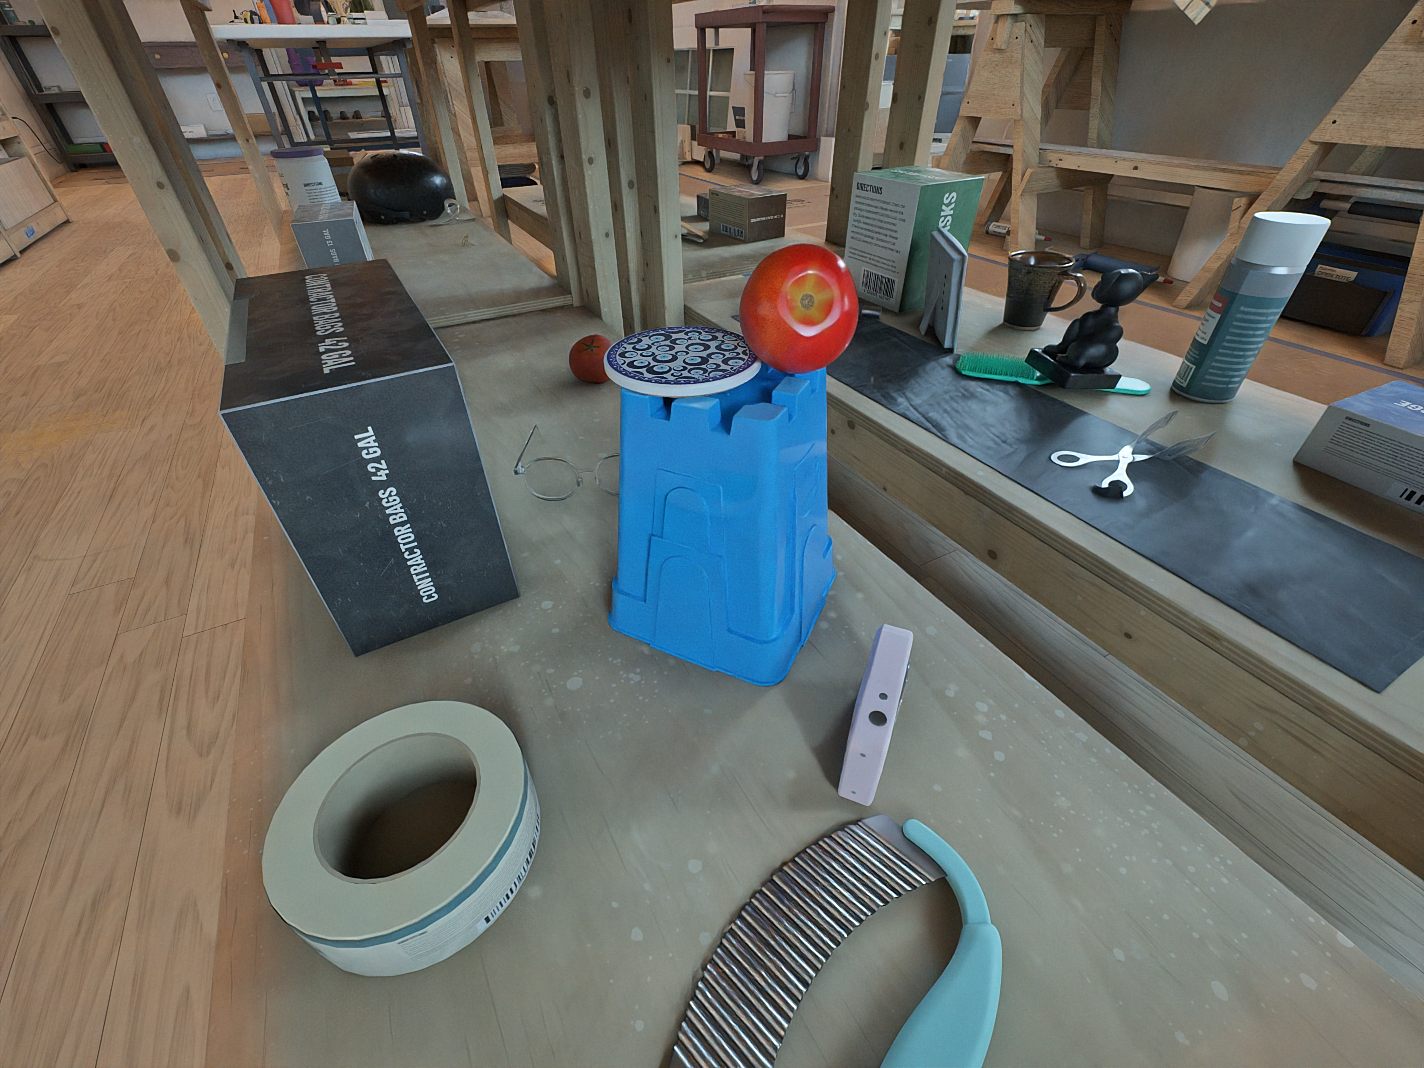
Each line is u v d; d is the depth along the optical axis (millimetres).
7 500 1134
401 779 357
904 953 296
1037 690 416
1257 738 455
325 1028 277
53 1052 494
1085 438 682
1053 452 660
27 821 647
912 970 291
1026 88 2059
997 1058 265
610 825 348
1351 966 289
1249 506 576
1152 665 511
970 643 451
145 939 557
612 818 352
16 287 2262
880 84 1206
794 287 334
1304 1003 278
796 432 366
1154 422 645
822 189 3594
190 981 531
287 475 361
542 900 318
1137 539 541
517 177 3602
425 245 1469
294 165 1344
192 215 751
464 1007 282
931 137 1142
